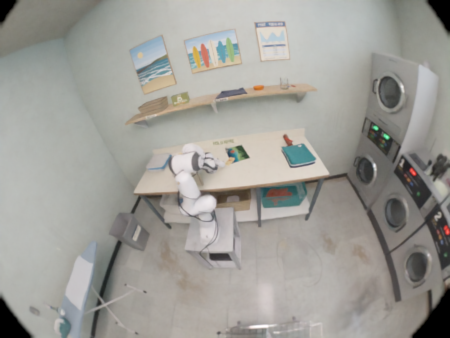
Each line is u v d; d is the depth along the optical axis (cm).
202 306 116.2
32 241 57.1
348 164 193.6
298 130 166.3
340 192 189.5
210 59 126.4
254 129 172.8
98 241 152.7
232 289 128.8
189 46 118.5
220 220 125.7
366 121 136.9
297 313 90.1
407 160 75.6
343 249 126.8
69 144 133.1
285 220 183.3
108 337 64.5
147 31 107.3
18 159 59.2
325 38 99.2
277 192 189.7
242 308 109.2
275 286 121.5
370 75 109.0
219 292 128.0
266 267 141.6
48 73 85.0
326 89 133.2
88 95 147.5
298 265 132.9
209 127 174.9
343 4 66.9
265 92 121.3
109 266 153.6
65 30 75.9
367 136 140.0
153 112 142.4
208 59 126.5
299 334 69.5
